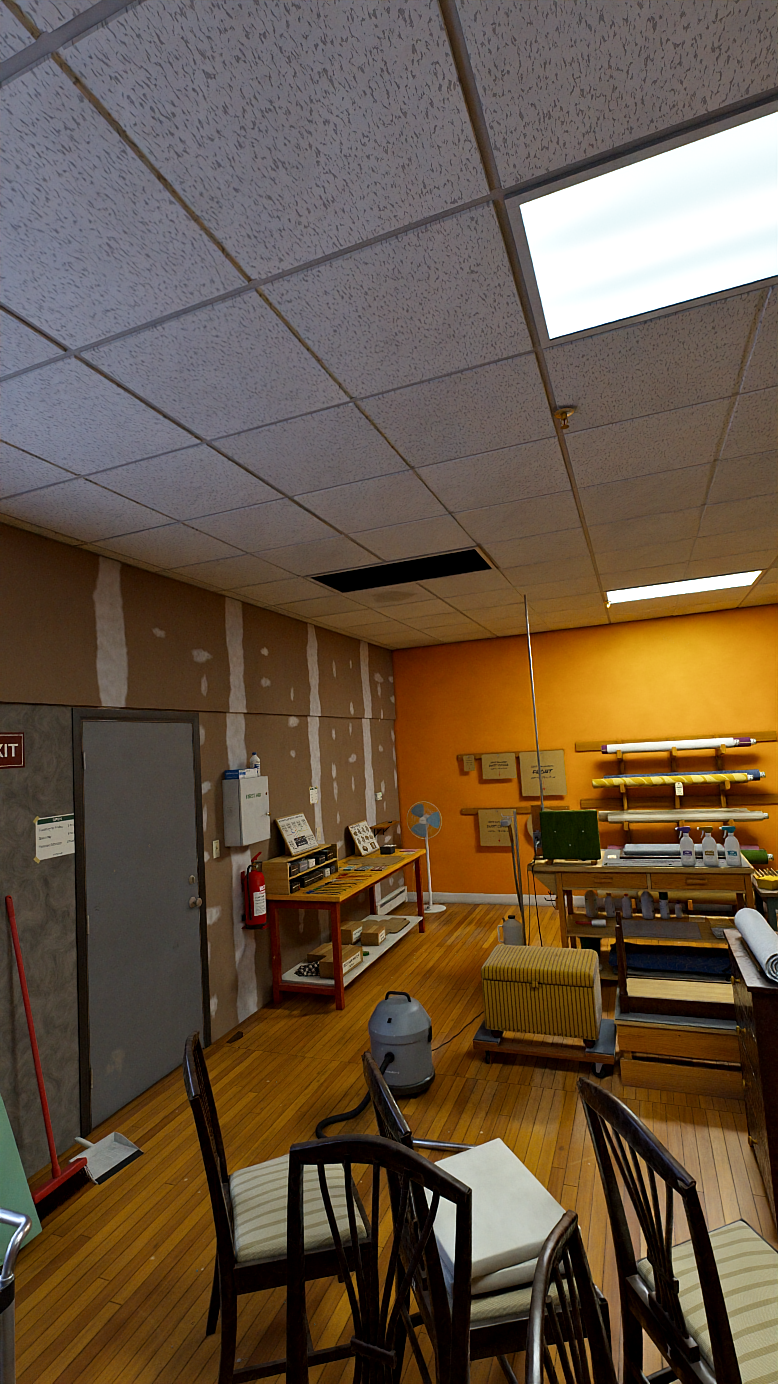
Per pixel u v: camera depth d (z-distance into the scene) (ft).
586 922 15.964
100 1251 8.022
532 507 10.806
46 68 3.542
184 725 13.768
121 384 6.587
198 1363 6.454
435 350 6.314
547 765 23.151
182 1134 10.413
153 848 12.574
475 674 24.489
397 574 14.504
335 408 7.285
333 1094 11.331
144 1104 11.399
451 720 24.731
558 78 3.773
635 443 8.636
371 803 22.784
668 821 20.702
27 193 4.304
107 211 4.485
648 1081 10.875
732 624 21.381
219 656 14.999
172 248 4.847
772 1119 7.314
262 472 8.795
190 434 7.652
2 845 9.645
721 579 17.056
